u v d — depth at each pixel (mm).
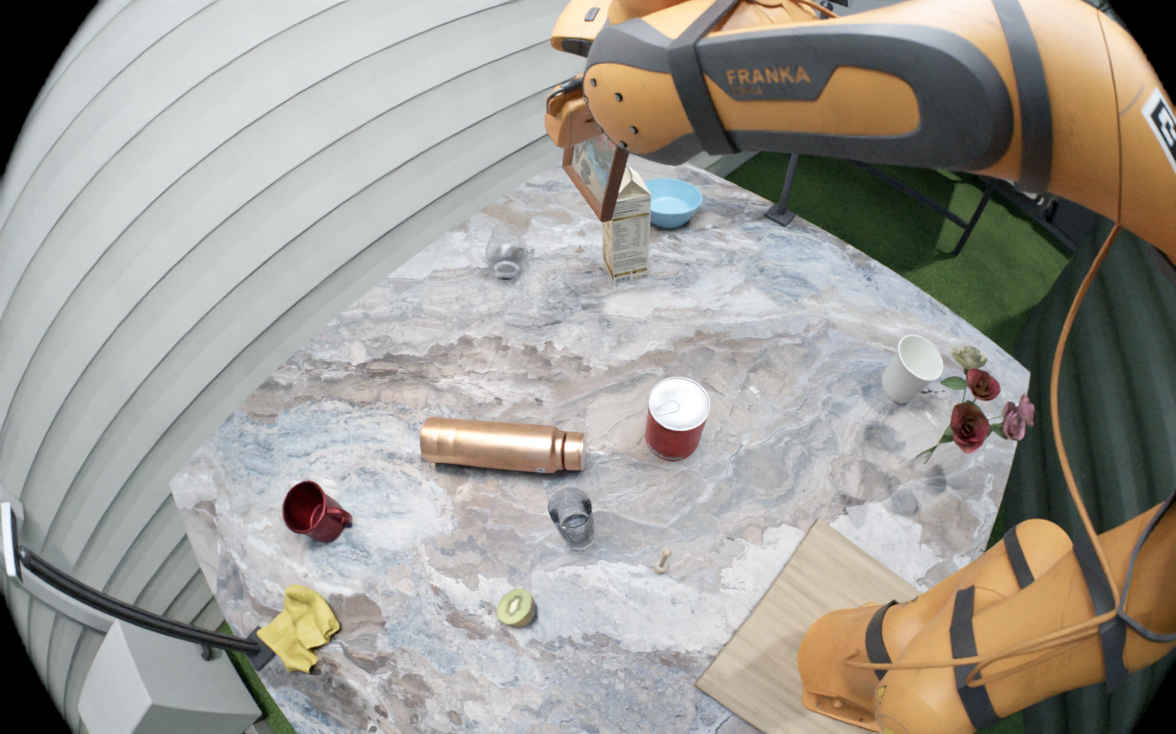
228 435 800
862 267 978
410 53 829
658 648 605
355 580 658
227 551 670
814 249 1007
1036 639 144
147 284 630
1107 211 99
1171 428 528
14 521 141
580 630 623
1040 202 2533
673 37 206
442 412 816
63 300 441
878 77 129
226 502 722
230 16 455
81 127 306
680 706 557
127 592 801
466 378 852
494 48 976
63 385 500
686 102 205
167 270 659
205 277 754
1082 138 84
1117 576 126
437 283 983
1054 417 187
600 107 255
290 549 681
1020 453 1369
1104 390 903
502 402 823
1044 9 65
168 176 558
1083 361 1051
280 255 892
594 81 241
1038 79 83
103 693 488
